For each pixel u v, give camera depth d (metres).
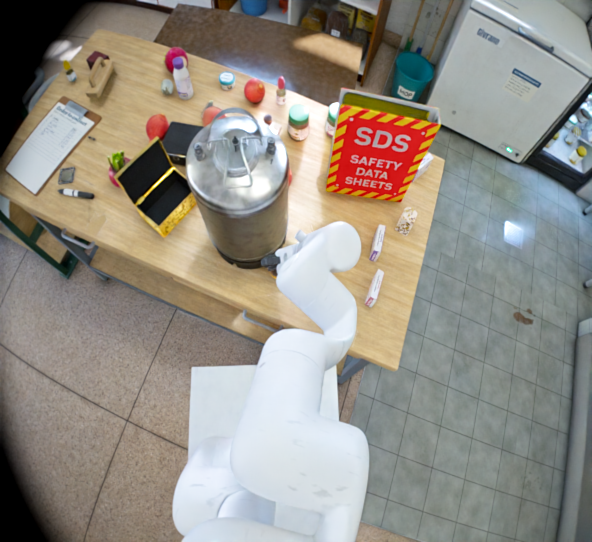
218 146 0.648
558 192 2.445
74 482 1.350
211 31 1.728
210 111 0.961
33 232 1.324
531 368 1.945
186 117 1.033
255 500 0.438
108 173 0.875
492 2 1.617
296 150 1.067
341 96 0.789
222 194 0.642
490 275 2.088
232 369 0.894
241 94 1.099
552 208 2.378
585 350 1.949
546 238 2.275
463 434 1.752
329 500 0.298
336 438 0.317
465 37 1.793
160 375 1.573
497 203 2.282
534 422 1.844
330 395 0.920
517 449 1.779
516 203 2.318
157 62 1.085
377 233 0.955
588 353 1.917
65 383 1.469
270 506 0.456
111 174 0.866
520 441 1.796
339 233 0.522
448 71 2.007
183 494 0.441
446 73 2.023
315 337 0.405
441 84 2.098
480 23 1.697
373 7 1.924
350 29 2.353
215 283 0.889
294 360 0.364
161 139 0.964
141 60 1.077
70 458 1.377
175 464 1.469
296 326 0.895
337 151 0.883
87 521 1.312
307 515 0.819
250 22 1.800
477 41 1.787
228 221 0.688
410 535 1.554
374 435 1.670
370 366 1.773
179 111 1.036
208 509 0.437
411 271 1.009
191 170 0.648
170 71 1.040
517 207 2.308
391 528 1.550
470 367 1.875
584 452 1.710
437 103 2.226
